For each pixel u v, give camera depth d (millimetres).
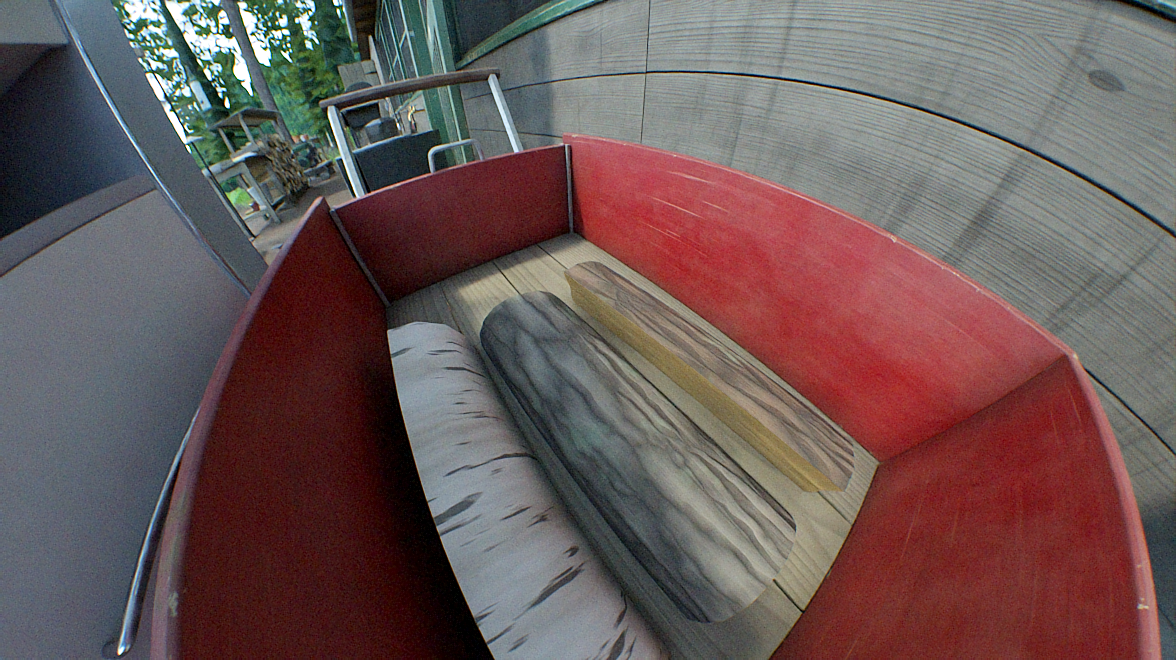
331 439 142
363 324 302
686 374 278
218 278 193
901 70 139
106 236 77
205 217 209
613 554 200
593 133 577
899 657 56
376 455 189
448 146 361
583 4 376
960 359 129
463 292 470
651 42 344
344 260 318
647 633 136
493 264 531
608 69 442
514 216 506
